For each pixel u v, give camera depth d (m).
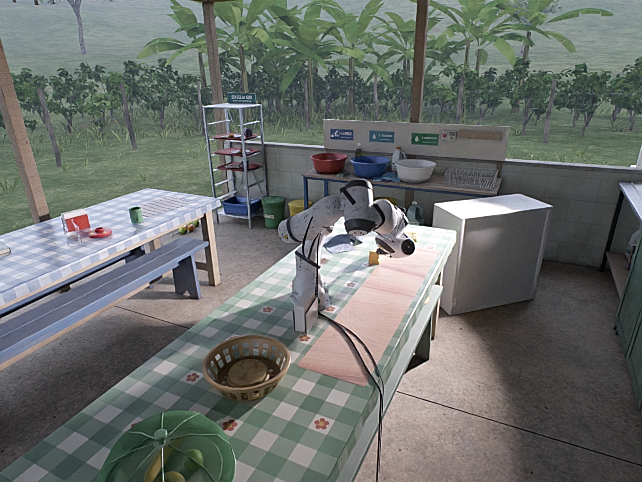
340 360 1.536
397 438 2.140
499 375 2.555
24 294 2.155
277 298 1.952
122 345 2.892
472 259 3.052
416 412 2.296
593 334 2.919
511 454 2.042
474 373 2.575
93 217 3.049
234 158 5.160
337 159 4.073
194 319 3.174
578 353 2.733
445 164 4.102
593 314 3.147
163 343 2.906
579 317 3.114
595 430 2.165
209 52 4.777
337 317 1.796
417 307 1.878
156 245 3.817
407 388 2.466
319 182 4.772
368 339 1.650
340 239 2.555
